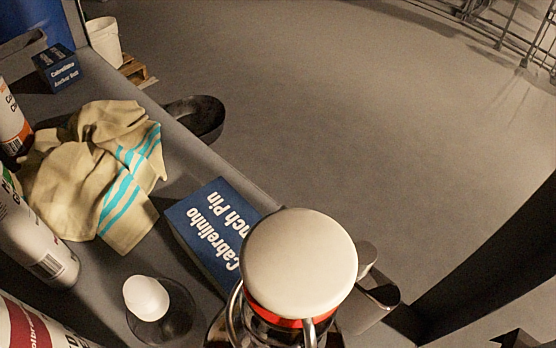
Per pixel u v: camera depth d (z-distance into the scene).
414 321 0.310
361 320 0.262
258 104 2.133
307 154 1.834
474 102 2.337
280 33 2.921
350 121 2.054
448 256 1.406
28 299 0.295
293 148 1.862
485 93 2.458
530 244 0.175
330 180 1.710
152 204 0.396
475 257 0.221
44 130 0.429
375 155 1.853
